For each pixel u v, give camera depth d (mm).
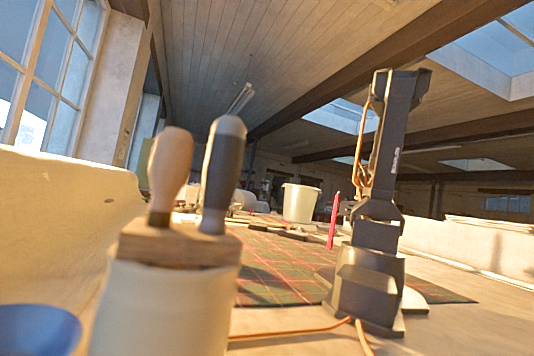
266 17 2552
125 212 854
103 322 140
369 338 290
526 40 2643
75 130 1890
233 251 170
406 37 2284
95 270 343
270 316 301
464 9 1808
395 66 2566
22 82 1225
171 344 136
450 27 1944
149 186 2804
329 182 11188
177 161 173
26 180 375
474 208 9452
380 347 275
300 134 6763
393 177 455
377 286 326
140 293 136
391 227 469
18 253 315
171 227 183
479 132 3939
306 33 2686
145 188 2787
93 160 1985
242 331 259
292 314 317
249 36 2909
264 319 292
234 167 189
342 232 1549
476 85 3092
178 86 4848
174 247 155
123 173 1094
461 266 932
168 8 2674
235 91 4603
